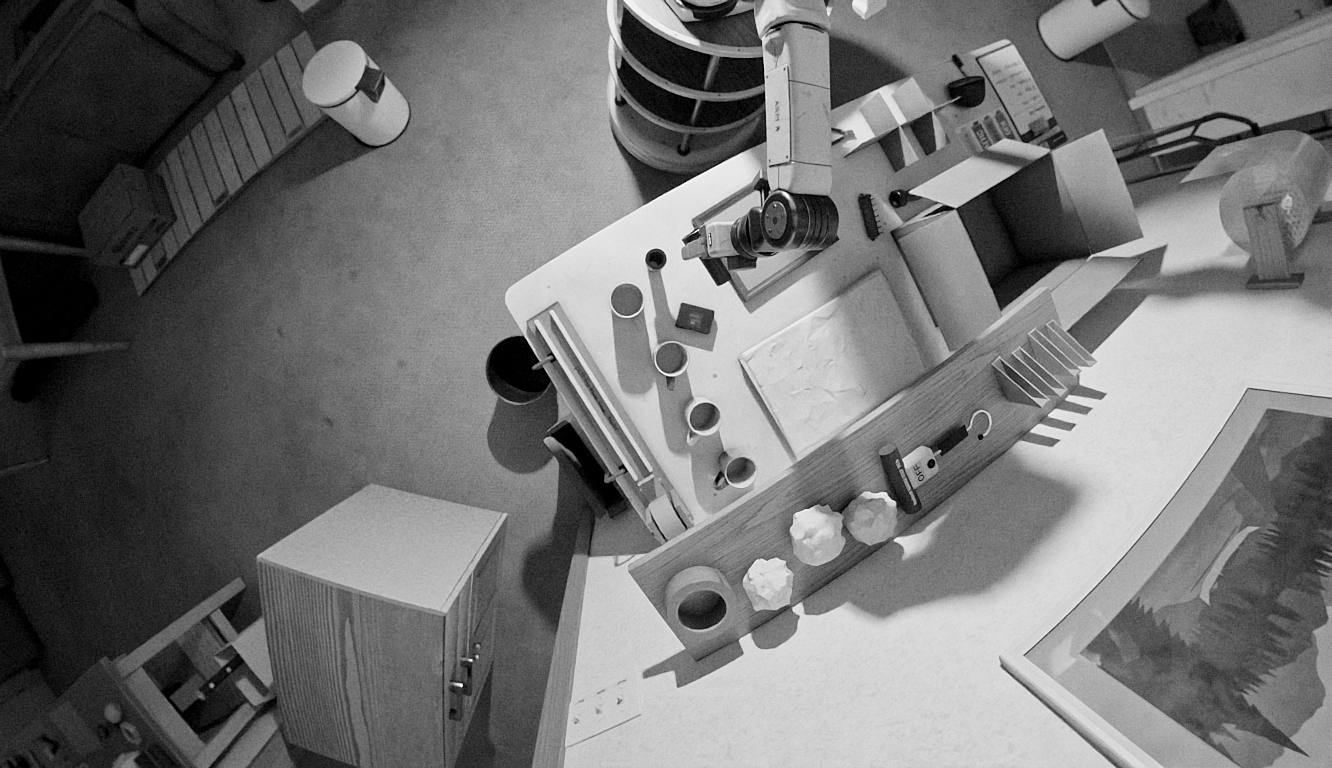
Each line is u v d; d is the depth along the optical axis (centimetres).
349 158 165.6
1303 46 79.4
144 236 144.3
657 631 88.6
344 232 169.4
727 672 68.0
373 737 114.8
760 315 114.2
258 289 167.8
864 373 115.4
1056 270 99.5
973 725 38.0
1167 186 122.5
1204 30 180.4
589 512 182.2
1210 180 100.6
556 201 176.6
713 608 72.7
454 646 124.8
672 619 67.2
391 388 179.1
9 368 96.6
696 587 66.9
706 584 67.0
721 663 70.7
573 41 168.4
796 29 43.9
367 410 179.1
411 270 174.4
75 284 152.2
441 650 112.9
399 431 181.4
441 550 145.5
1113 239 86.5
